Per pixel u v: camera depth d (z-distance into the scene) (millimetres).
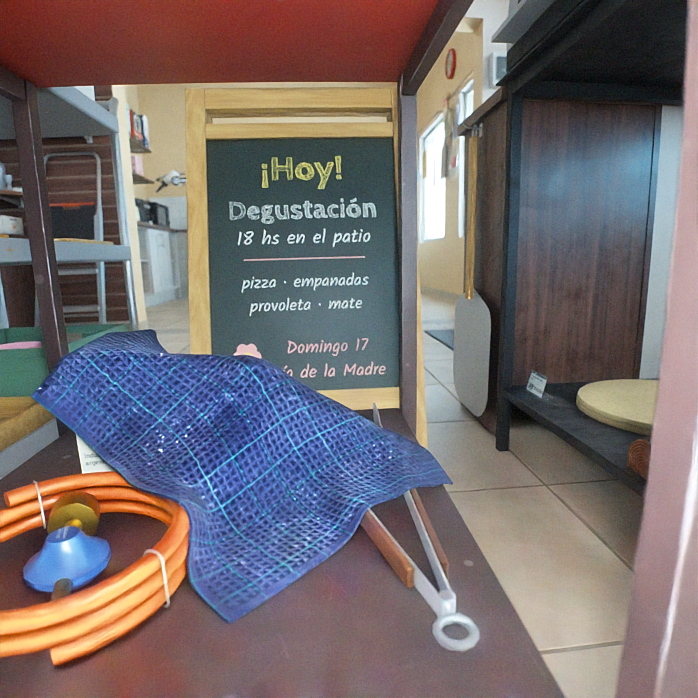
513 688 261
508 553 729
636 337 1181
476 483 962
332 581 358
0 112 1024
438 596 312
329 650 293
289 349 1036
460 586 349
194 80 655
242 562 380
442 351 2316
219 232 1032
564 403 960
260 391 498
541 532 782
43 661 284
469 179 1227
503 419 1099
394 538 413
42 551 349
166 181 5431
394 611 325
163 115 6289
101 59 570
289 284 1040
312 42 551
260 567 373
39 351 968
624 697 204
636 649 196
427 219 6322
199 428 483
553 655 534
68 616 277
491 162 1148
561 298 1144
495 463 1052
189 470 448
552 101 1048
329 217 1051
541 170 1078
